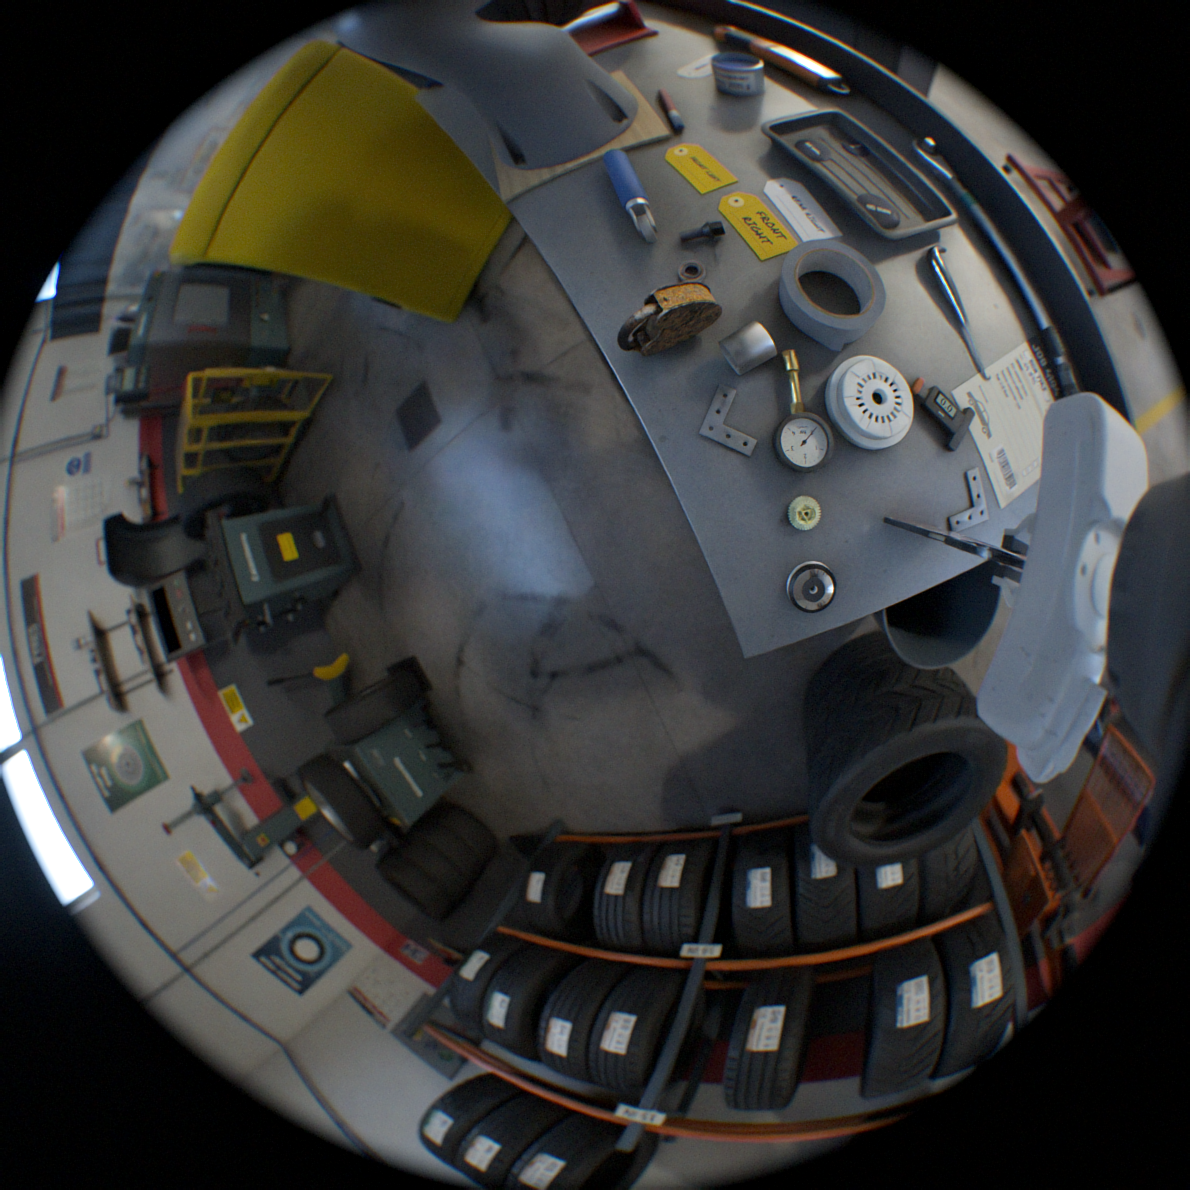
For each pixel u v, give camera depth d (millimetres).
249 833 1189
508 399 1374
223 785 1281
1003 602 809
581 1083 493
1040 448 187
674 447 377
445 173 709
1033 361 156
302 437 2030
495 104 171
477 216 977
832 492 325
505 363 1330
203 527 1356
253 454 1943
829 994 591
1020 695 95
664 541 1296
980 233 121
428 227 871
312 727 2052
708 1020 724
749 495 361
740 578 388
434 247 966
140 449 1153
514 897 1427
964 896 456
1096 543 53
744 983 768
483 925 1728
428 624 1895
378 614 2076
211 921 643
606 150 266
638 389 373
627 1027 538
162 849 652
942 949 314
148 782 795
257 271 1537
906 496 291
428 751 2017
